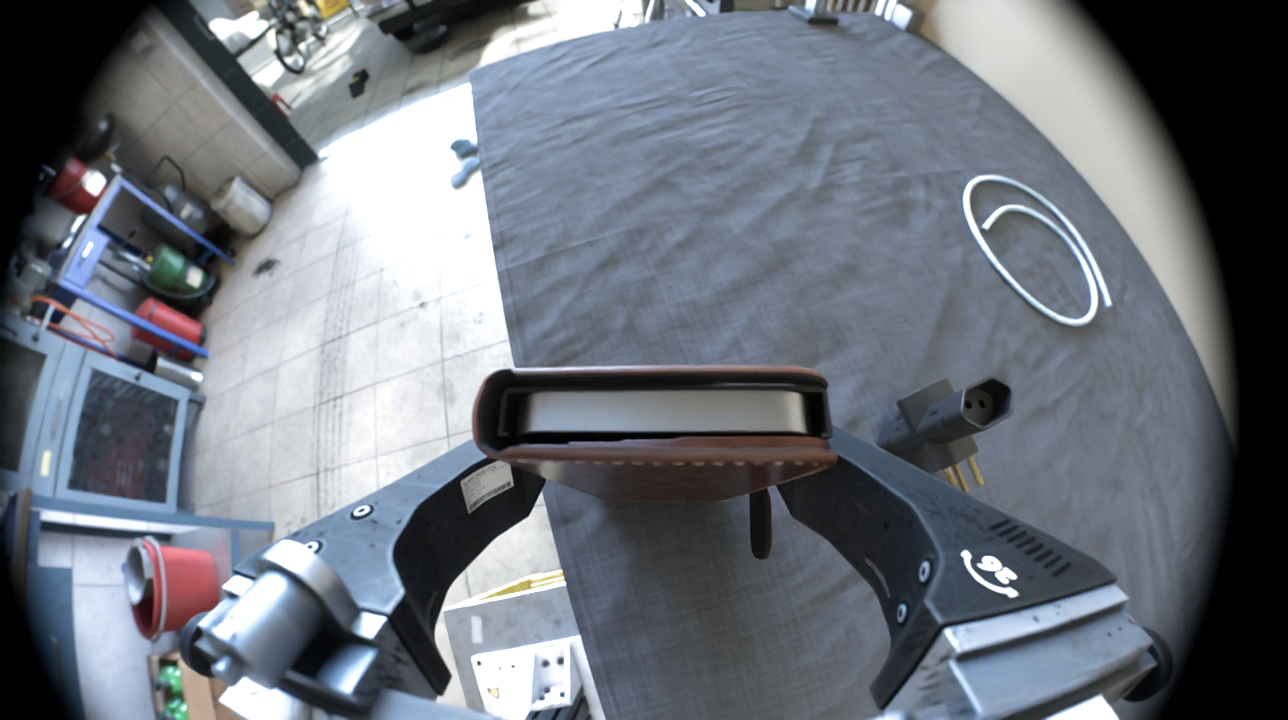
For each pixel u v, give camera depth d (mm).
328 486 1130
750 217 264
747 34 365
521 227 287
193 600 753
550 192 296
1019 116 286
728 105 312
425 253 1378
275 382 1307
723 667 181
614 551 207
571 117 330
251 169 1555
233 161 1428
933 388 162
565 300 259
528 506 108
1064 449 181
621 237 271
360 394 1219
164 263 1234
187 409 1374
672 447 68
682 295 249
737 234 260
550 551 990
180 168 1214
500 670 481
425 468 88
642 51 366
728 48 353
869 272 239
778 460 65
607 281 260
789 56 339
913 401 166
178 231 1345
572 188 294
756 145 289
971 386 134
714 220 266
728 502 207
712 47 357
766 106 307
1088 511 165
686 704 177
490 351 1195
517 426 82
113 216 1055
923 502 60
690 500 193
